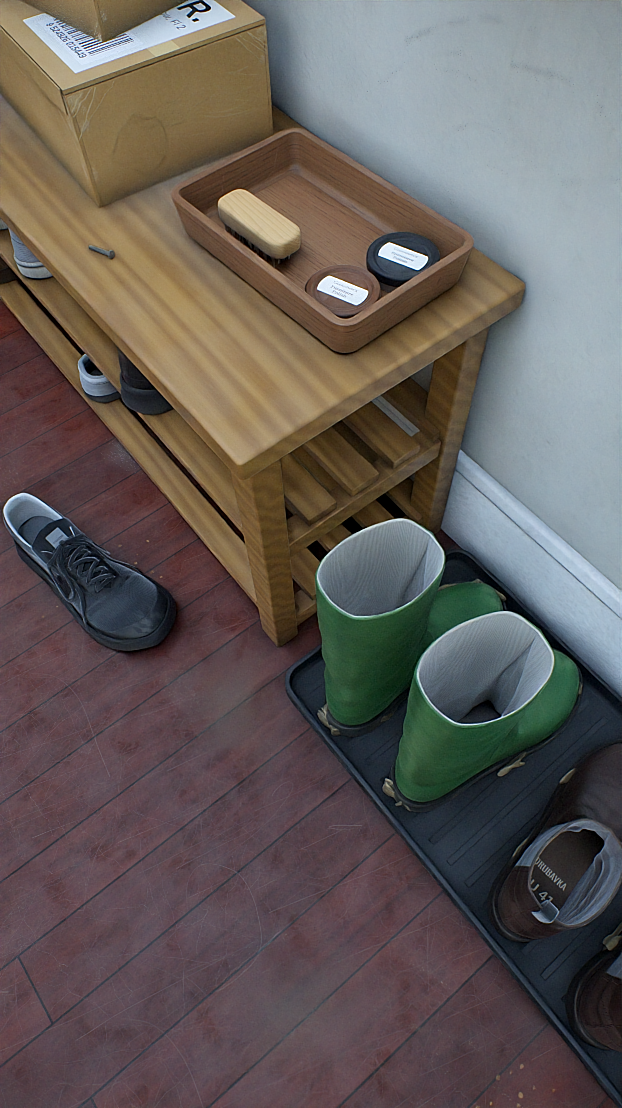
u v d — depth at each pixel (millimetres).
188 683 983
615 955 773
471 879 848
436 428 877
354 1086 757
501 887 811
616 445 724
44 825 895
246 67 747
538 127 592
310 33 745
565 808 814
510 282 695
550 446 807
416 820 882
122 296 697
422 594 637
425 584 735
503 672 731
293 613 950
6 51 761
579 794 822
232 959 818
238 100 769
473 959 813
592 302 648
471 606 965
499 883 813
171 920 839
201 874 863
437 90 655
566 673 918
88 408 1232
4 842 886
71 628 1028
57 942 830
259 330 670
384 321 642
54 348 1223
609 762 865
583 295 652
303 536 823
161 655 1004
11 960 822
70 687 984
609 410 705
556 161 597
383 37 670
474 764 730
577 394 728
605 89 529
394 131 728
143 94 707
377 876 858
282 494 716
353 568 720
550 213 631
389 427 879
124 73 685
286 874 861
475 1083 756
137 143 740
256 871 864
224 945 825
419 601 641
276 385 636
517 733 852
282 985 804
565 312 681
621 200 569
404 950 819
